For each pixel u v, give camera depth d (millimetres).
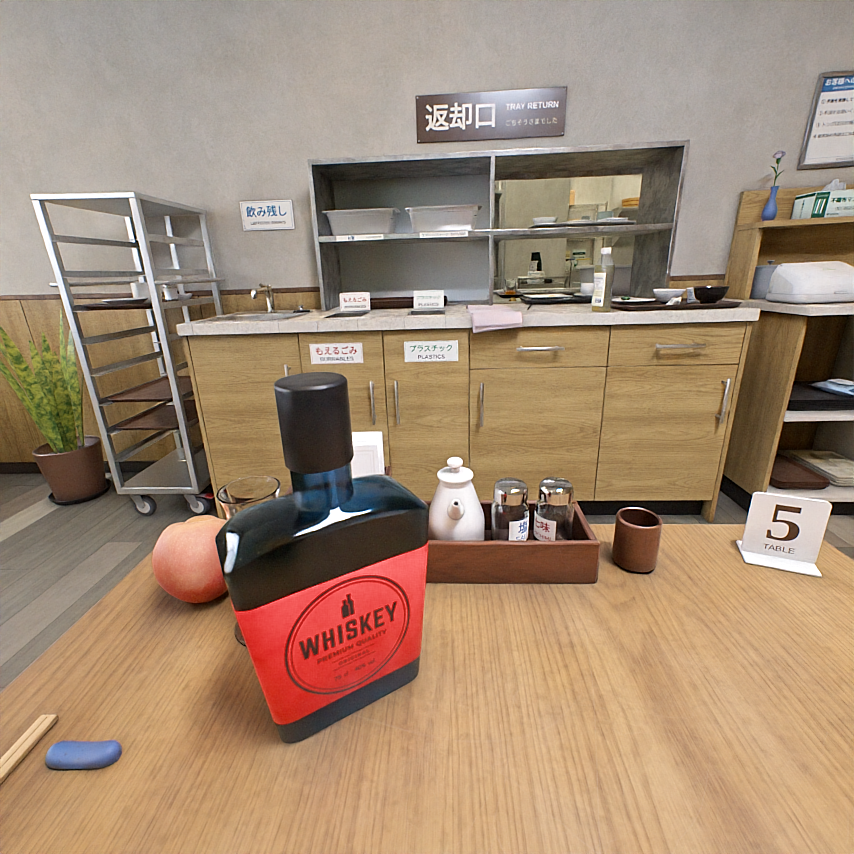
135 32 1832
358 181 2126
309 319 1668
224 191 2000
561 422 1722
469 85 1829
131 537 1853
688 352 1614
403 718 306
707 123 1833
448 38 1783
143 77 1879
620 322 1569
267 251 2072
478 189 2112
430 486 1836
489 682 330
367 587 286
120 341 2244
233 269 2105
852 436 2011
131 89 1895
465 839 241
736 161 1870
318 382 250
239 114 1902
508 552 421
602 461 1764
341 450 261
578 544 416
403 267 2240
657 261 1940
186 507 2080
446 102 1845
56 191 2037
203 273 2019
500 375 1675
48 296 2187
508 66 1802
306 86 1858
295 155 1940
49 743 300
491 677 334
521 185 4291
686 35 1748
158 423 1939
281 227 2030
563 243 4436
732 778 267
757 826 246
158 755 289
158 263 2114
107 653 368
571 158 1836
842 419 1696
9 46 1872
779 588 417
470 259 2213
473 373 1678
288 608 261
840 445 2071
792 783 265
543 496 437
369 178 2092
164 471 2080
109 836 250
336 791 265
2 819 261
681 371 1637
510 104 1837
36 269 2152
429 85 1835
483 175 2092
